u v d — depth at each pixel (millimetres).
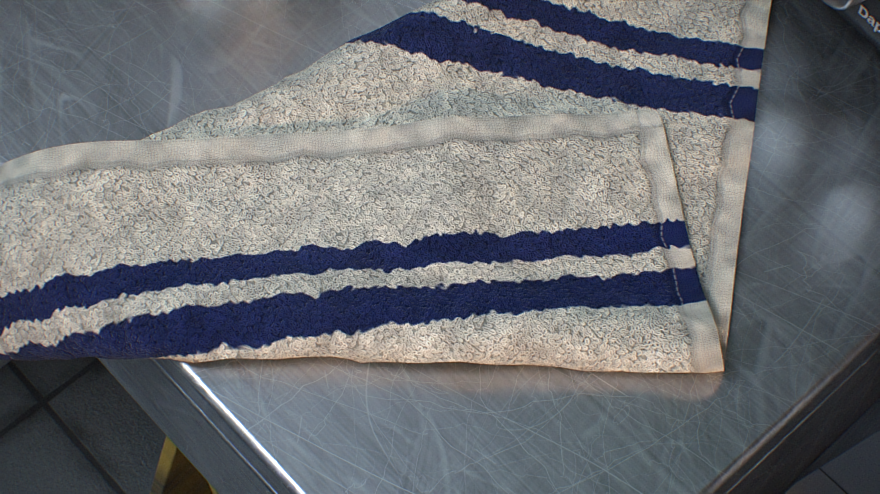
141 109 661
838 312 617
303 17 686
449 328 591
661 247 621
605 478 582
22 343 626
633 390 599
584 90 661
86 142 626
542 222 624
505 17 667
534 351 591
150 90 666
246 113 640
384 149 637
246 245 615
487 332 591
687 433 591
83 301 610
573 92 660
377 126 646
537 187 630
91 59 674
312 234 617
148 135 655
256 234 617
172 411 667
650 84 665
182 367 603
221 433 619
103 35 680
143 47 677
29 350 627
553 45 668
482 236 616
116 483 1623
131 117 659
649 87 664
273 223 620
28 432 1650
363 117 647
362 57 653
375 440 588
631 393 599
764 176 648
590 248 620
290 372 602
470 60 660
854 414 712
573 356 592
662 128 647
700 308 602
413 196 625
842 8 629
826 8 691
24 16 685
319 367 603
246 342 593
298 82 648
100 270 610
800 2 693
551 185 632
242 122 640
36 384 1678
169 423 691
